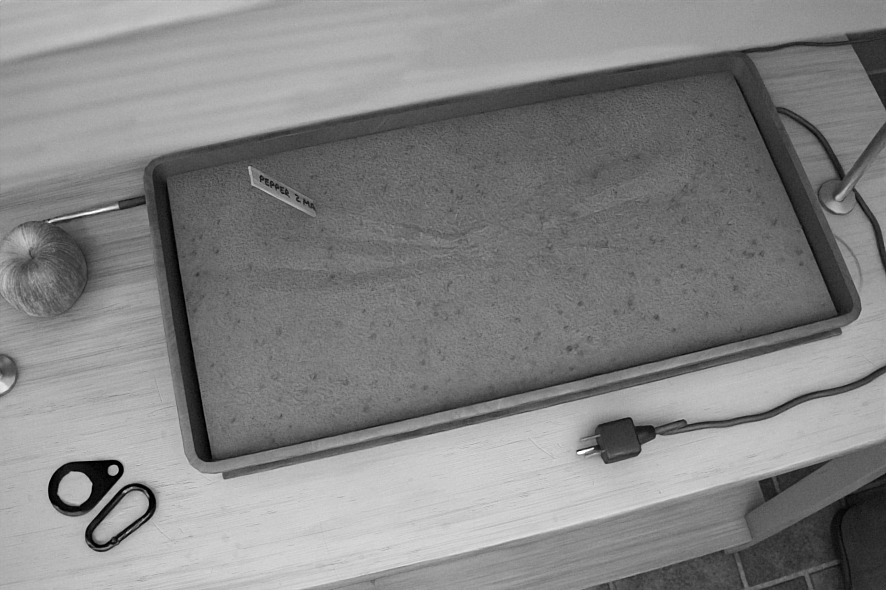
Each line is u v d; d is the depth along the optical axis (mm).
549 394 735
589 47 192
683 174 829
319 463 777
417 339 766
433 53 182
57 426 782
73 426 782
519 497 771
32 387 794
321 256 791
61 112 169
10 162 178
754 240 805
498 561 1398
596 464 783
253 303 773
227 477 767
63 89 164
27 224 779
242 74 174
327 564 746
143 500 761
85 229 852
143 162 880
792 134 912
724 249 804
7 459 769
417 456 782
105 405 790
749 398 807
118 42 157
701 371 816
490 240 801
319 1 161
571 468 781
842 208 875
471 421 790
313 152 829
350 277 785
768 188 827
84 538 747
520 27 181
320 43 171
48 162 182
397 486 772
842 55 953
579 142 838
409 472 777
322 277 785
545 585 1385
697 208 818
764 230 811
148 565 741
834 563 1545
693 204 819
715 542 1414
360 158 827
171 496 763
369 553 751
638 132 845
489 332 769
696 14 189
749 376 815
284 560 747
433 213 809
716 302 785
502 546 797
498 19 177
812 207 804
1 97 161
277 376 751
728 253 802
